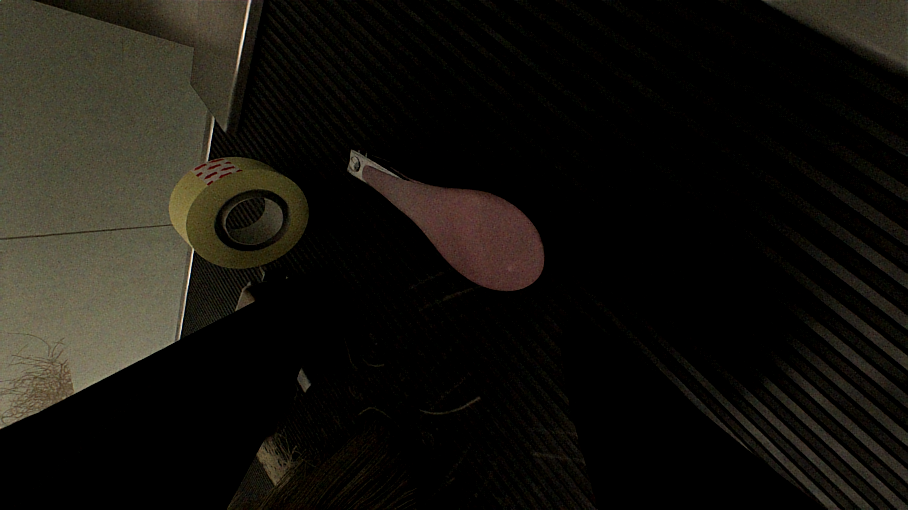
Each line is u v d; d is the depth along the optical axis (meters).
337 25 0.141
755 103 0.073
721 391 0.087
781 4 0.068
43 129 0.227
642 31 0.082
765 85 0.072
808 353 0.076
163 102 0.262
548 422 0.119
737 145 0.076
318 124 0.161
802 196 0.072
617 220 0.094
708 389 0.089
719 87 0.076
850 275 0.070
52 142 0.235
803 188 0.072
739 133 0.076
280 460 0.269
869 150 0.065
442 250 0.107
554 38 0.094
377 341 0.167
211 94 0.199
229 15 0.171
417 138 0.128
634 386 0.054
